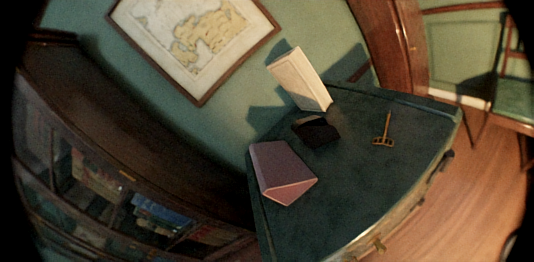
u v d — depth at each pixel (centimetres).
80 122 18.4
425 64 50.7
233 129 64.3
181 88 48.2
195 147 62.6
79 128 17.8
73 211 21.6
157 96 47.7
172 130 55.8
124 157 26.9
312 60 59.9
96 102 25.5
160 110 50.5
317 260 18.4
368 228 17.0
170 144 47.7
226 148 67.6
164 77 44.1
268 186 27.2
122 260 42.6
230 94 57.1
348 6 50.9
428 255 39.9
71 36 18.4
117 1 23.9
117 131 28.9
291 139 49.1
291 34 52.3
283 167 33.9
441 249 36.2
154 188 29.9
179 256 48.3
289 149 43.2
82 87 21.8
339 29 55.7
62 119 13.8
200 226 40.5
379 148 24.7
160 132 46.8
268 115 66.2
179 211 34.5
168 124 54.1
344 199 23.5
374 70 71.7
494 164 31.0
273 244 26.7
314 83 41.4
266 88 60.3
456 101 71.7
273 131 62.3
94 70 28.3
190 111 55.0
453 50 52.2
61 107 14.1
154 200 30.4
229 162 71.6
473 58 40.3
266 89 60.5
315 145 37.1
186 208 34.6
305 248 21.4
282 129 58.1
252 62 53.8
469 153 49.4
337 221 21.4
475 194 35.7
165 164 39.2
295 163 35.8
